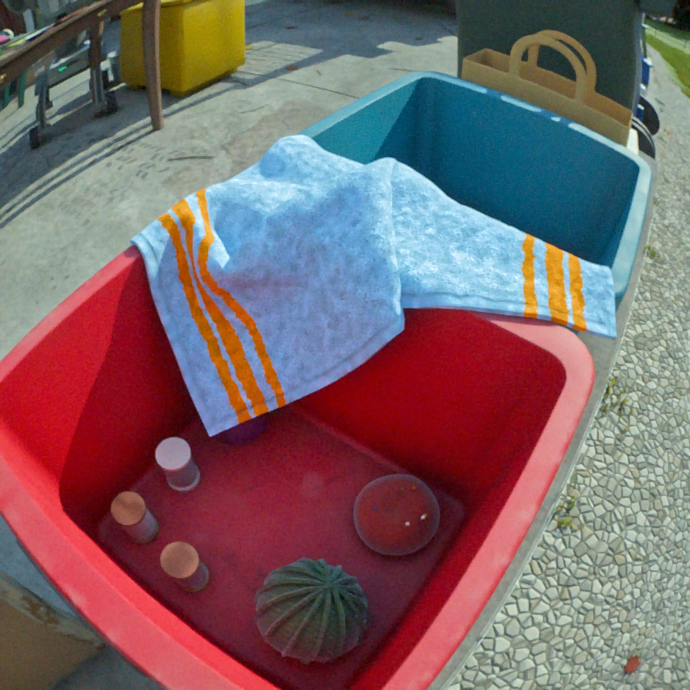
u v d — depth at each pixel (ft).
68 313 1.161
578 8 3.040
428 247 1.307
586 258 2.179
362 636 1.190
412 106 2.141
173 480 1.535
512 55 1.972
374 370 1.476
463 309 1.189
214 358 1.481
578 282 1.243
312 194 1.315
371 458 1.678
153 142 5.803
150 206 4.923
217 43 6.445
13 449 1.095
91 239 4.614
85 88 7.572
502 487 1.108
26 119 7.161
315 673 1.234
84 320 1.211
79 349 1.227
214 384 1.480
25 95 8.599
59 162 5.691
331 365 1.370
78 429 1.307
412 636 0.850
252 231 1.316
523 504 0.891
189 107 6.429
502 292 1.208
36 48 3.300
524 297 1.204
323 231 1.313
